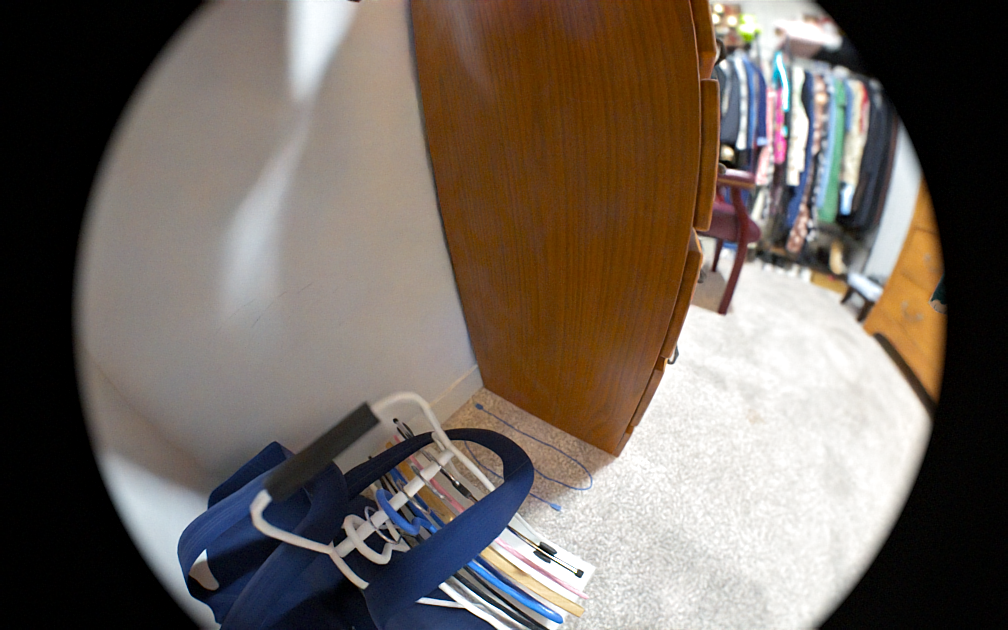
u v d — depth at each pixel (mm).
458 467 454
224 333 170
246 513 97
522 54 168
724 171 199
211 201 122
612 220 225
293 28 92
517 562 274
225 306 167
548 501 373
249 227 173
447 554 129
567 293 314
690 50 87
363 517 273
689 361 617
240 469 151
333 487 163
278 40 90
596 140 189
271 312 223
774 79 477
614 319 285
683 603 150
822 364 414
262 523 63
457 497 388
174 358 110
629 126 162
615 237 233
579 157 209
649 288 235
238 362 189
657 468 382
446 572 114
